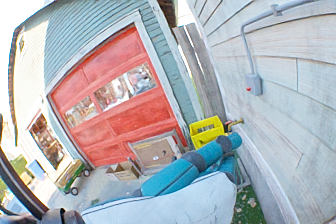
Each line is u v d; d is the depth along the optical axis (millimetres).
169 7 2009
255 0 259
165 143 1793
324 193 140
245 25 374
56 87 1833
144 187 67
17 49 1260
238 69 734
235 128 1295
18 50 1260
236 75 824
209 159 91
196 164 84
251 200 906
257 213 753
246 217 778
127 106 1940
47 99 1838
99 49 1568
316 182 195
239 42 561
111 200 55
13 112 2154
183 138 2125
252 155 903
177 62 1503
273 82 417
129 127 2114
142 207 51
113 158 2464
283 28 223
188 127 1901
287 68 293
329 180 131
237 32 515
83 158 2437
